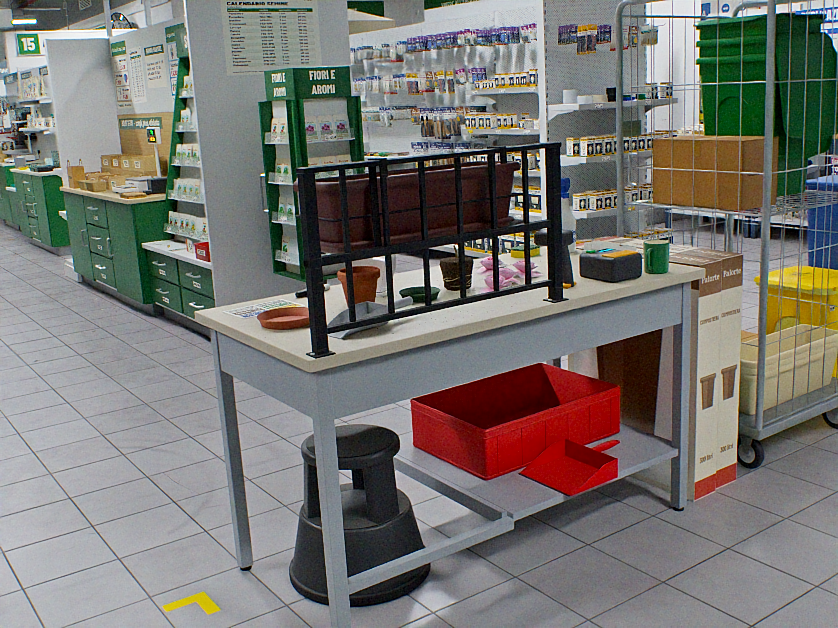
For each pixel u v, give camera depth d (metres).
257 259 5.302
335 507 2.223
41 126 10.433
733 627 2.367
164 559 2.900
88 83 7.471
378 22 10.902
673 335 2.908
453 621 2.475
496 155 7.067
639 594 2.554
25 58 12.884
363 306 2.387
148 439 3.966
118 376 4.930
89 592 2.720
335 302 2.651
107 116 7.604
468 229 2.375
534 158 7.157
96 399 4.556
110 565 2.878
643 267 2.903
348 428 2.769
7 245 10.238
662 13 8.649
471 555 2.826
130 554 2.944
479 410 3.276
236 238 5.205
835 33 7.640
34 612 2.622
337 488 2.217
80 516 3.240
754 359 3.511
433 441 3.014
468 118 7.190
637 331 2.757
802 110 3.285
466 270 2.696
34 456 3.836
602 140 6.182
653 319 2.790
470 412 3.253
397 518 2.628
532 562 2.761
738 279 3.046
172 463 3.685
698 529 2.901
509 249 6.900
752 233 8.004
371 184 2.154
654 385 3.144
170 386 4.704
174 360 5.184
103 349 5.508
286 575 2.765
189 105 6.086
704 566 2.677
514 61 7.140
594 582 2.629
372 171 2.150
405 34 8.319
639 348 3.169
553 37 6.209
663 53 8.745
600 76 6.520
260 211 5.262
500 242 7.000
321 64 5.327
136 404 4.446
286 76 4.723
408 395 2.300
